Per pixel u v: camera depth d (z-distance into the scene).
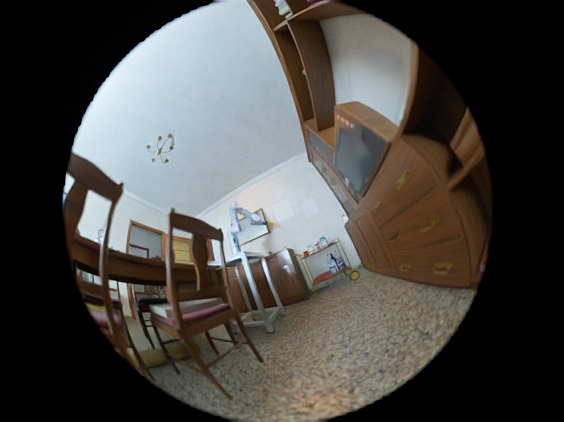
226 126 1.637
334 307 0.835
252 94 1.312
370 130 0.398
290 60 0.613
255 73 1.012
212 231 0.658
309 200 2.373
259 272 1.734
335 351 0.284
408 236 0.400
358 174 0.718
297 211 2.375
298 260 2.036
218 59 0.627
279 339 0.591
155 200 2.059
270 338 0.632
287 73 0.776
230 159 2.246
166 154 1.462
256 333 0.763
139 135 0.850
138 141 0.907
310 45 0.340
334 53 0.367
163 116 0.927
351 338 0.329
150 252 2.524
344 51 0.286
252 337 0.687
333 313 0.732
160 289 2.190
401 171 0.338
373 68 0.257
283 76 1.147
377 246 0.806
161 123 0.992
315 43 0.315
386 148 0.368
